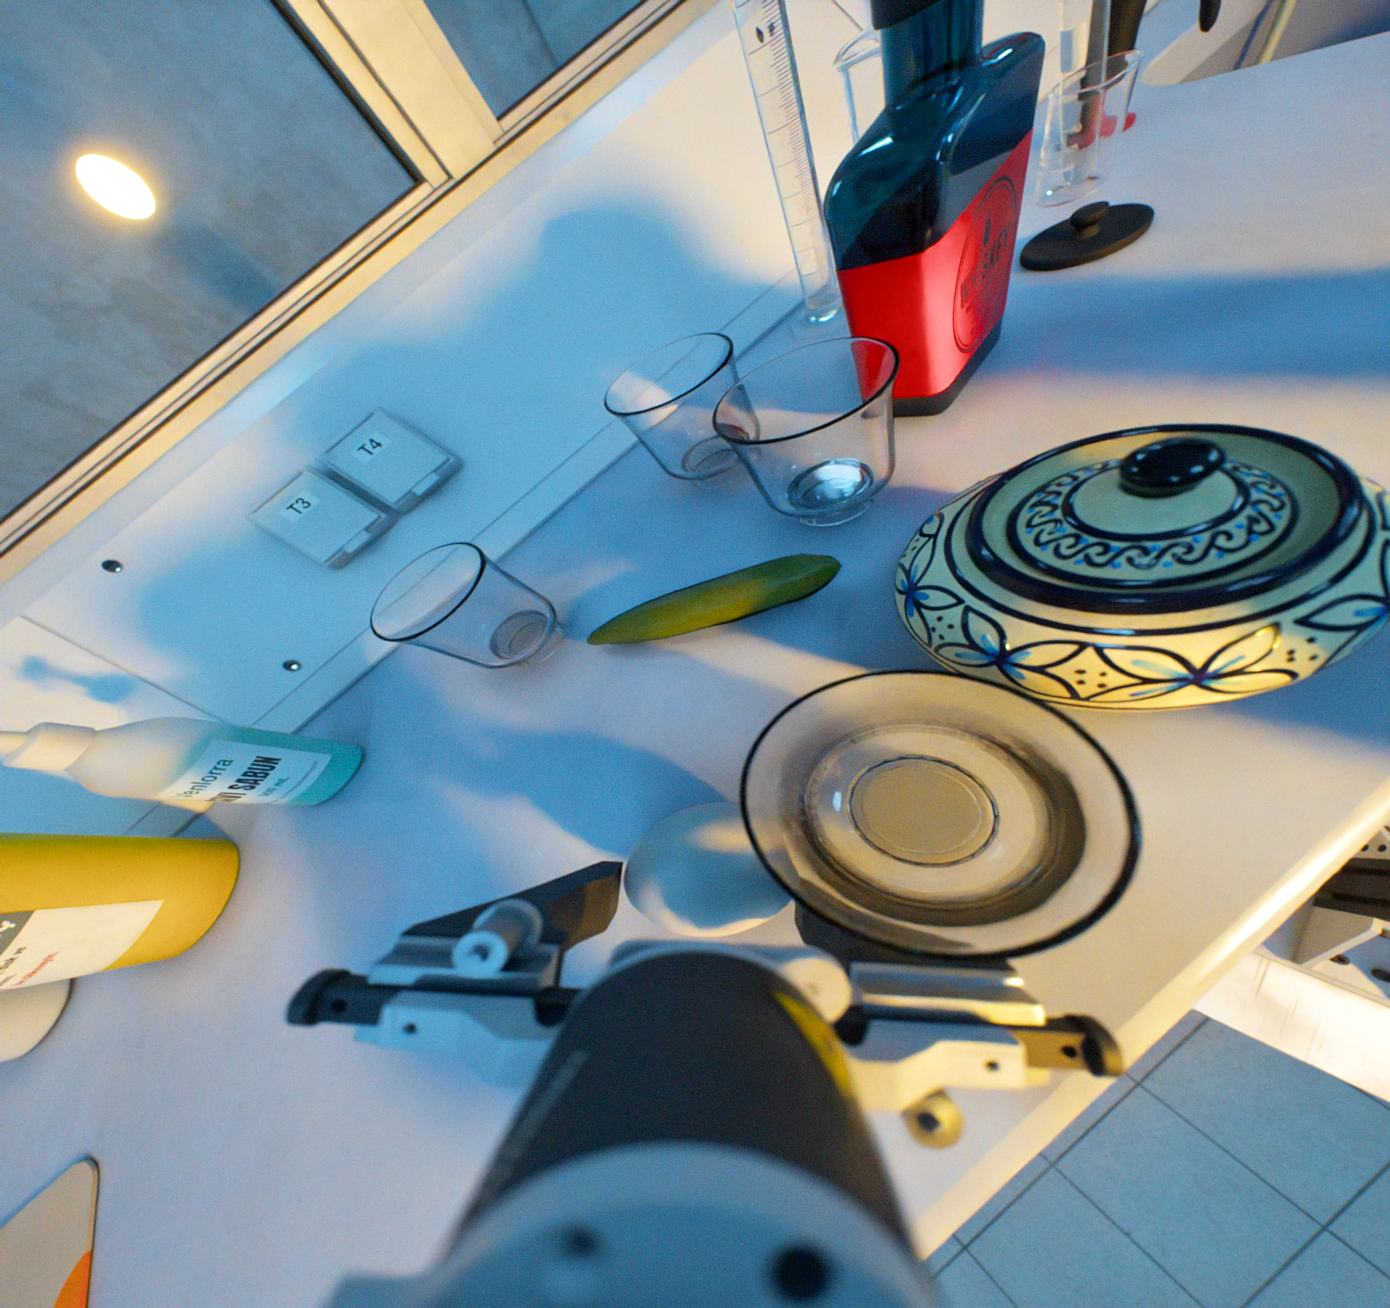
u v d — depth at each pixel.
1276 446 0.141
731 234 0.438
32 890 0.280
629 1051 0.064
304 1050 0.264
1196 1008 0.403
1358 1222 0.565
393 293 0.407
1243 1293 0.571
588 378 0.435
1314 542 0.125
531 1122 0.058
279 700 0.429
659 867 0.171
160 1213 0.249
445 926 0.124
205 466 0.401
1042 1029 0.102
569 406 0.435
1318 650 0.131
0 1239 0.280
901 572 0.201
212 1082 0.278
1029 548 0.157
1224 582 0.127
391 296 0.407
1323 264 0.253
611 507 0.414
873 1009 0.103
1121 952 0.156
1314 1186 0.588
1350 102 0.303
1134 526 0.137
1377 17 0.463
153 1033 0.318
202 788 0.300
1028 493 0.172
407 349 0.412
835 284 0.396
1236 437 0.147
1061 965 0.160
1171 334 0.269
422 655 0.418
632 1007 0.075
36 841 0.301
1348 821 0.150
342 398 0.409
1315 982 0.384
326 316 0.459
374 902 0.297
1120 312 0.292
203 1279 0.223
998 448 0.278
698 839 0.172
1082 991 0.155
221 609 0.415
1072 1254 0.633
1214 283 0.275
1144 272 0.301
